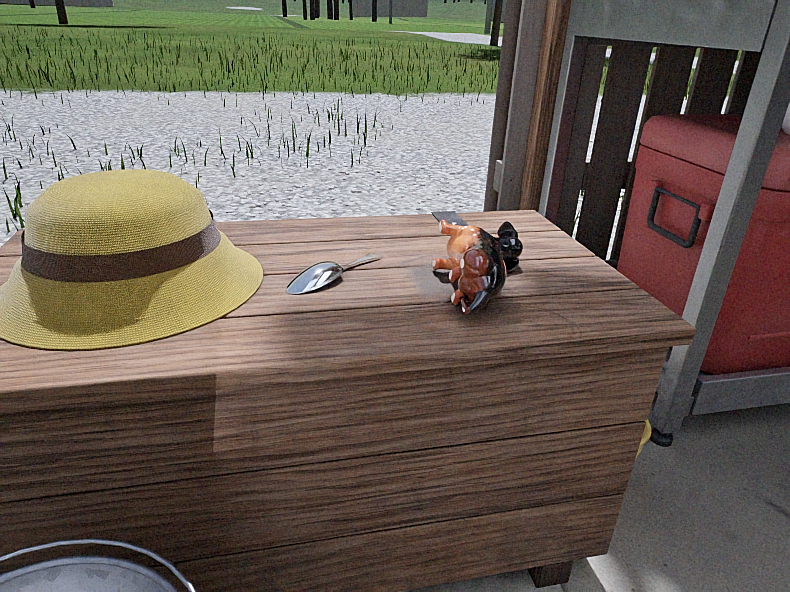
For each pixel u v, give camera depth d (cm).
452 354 53.8
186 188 60.1
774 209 89.7
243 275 63.7
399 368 53.2
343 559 66.5
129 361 50.1
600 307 62.6
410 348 53.6
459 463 63.5
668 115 114.7
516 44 148.2
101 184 57.2
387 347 53.6
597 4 113.4
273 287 64.3
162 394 49.0
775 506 92.5
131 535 58.0
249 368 49.9
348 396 56.0
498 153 161.2
